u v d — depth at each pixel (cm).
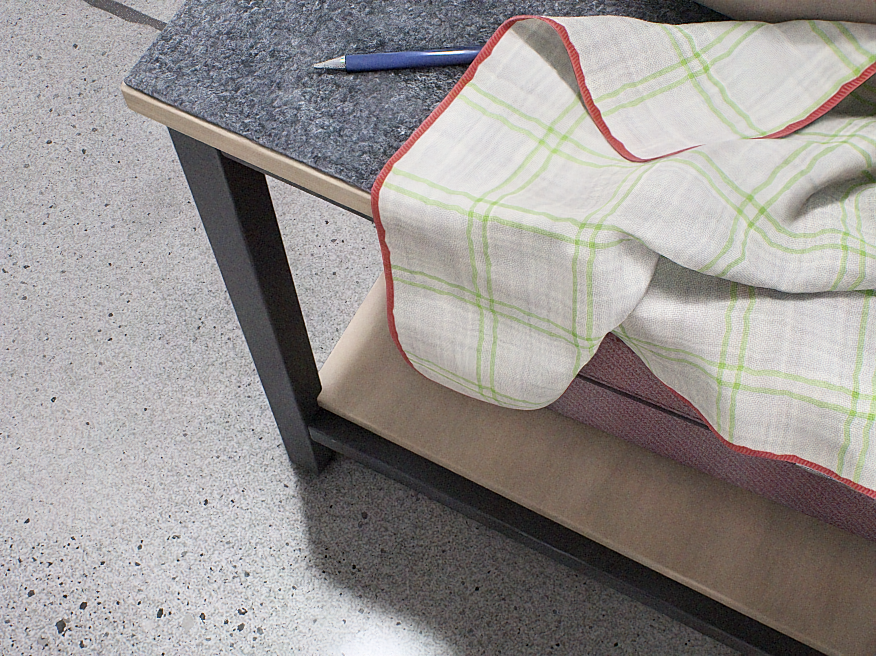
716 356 52.4
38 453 104.9
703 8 60.3
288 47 59.9
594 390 85.8
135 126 119.6
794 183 52.5
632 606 97.8
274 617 98.2
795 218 53.9
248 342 84.3
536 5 60.7
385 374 94.6
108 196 116.1
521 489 90.2
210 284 111.6
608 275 51.6
